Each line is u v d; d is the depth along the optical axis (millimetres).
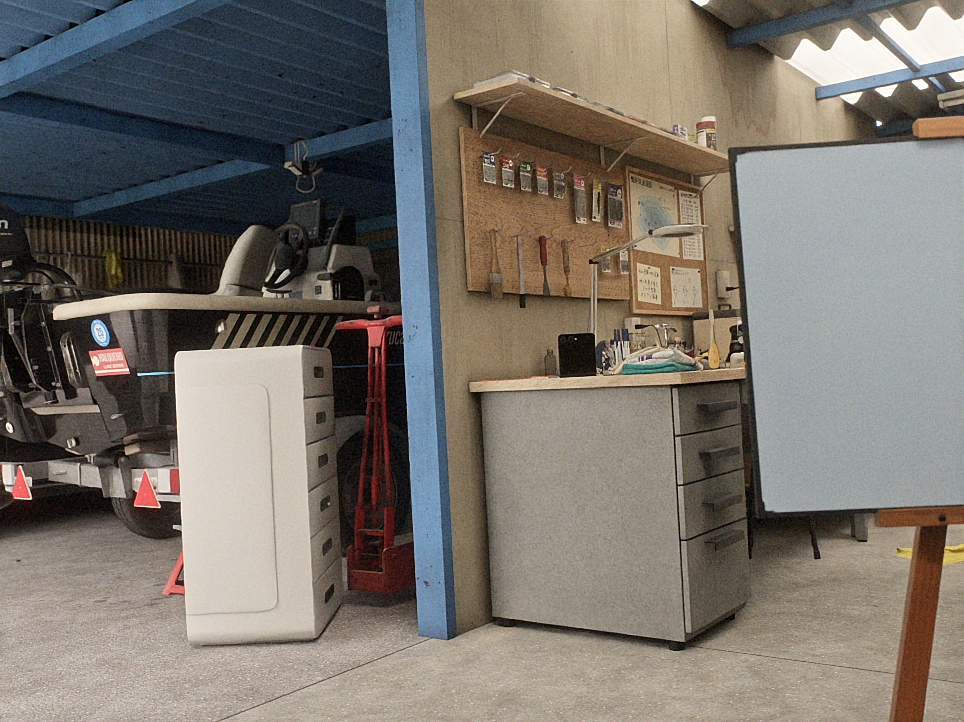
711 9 4432
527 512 2847
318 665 2623
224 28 4503
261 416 2827
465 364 2944
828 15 4447
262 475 2824
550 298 3345
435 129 2886
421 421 2844
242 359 2835
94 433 3877
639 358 2648
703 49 4507
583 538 2735
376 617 3119
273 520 2822
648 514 2611
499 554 2911
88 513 6249
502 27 3195
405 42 2853
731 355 2964
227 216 9220
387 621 3060
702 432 2669
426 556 2842
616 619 2676
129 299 3293
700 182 4403
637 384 2602
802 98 5614
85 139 6230
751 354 1551
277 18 4278
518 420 2860
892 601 2980
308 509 2825
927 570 1509
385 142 6137
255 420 2827
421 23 2849
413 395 2860
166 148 6487
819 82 5715
